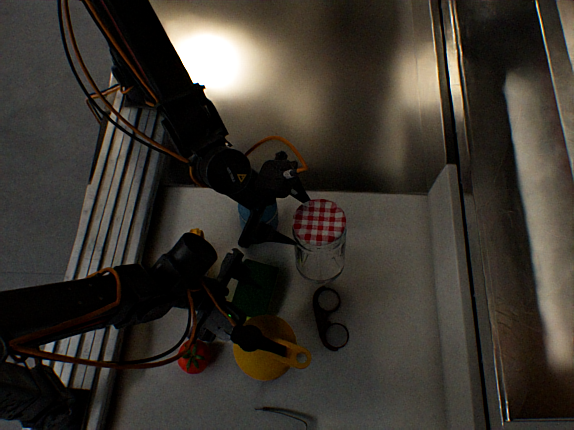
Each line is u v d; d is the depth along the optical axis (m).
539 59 0.875
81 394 0.809
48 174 2.024
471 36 0.894
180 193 1.003
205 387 0.858
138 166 0.980
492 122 0.823
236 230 0.972
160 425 0.834
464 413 0.756
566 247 0.738
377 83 1.113
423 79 1.064
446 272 0.865
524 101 0.840
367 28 1.175
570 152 0.802
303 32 1.169
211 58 1.137
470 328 0.773
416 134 1.062
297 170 0.648
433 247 0.949
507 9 0.920
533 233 0.746
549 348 0.680
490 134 0.814
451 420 0.814
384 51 1.149
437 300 0.912
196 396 0.852
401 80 1.117
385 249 0.960
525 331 0.689
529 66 0.869
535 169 0.789
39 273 1.861
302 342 0.889
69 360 0.463
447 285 0.857
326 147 1.047
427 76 1.032
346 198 1.001
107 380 0.824
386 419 0.841
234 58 1.137
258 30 1.170
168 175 1.018
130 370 0.868
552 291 0.712
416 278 0.937
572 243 0.741
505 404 0.655
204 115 0.674
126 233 0.925
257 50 1.147
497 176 0.784
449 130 0.914
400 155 1.041
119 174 0.973
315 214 0.785
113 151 0.993
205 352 0.843
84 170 2.033
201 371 0.845
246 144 1.049
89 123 2.121
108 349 0.843
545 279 0.719
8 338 0.450
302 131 1.062
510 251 0.735
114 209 0.951
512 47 0.885
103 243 0.917
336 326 0.901
